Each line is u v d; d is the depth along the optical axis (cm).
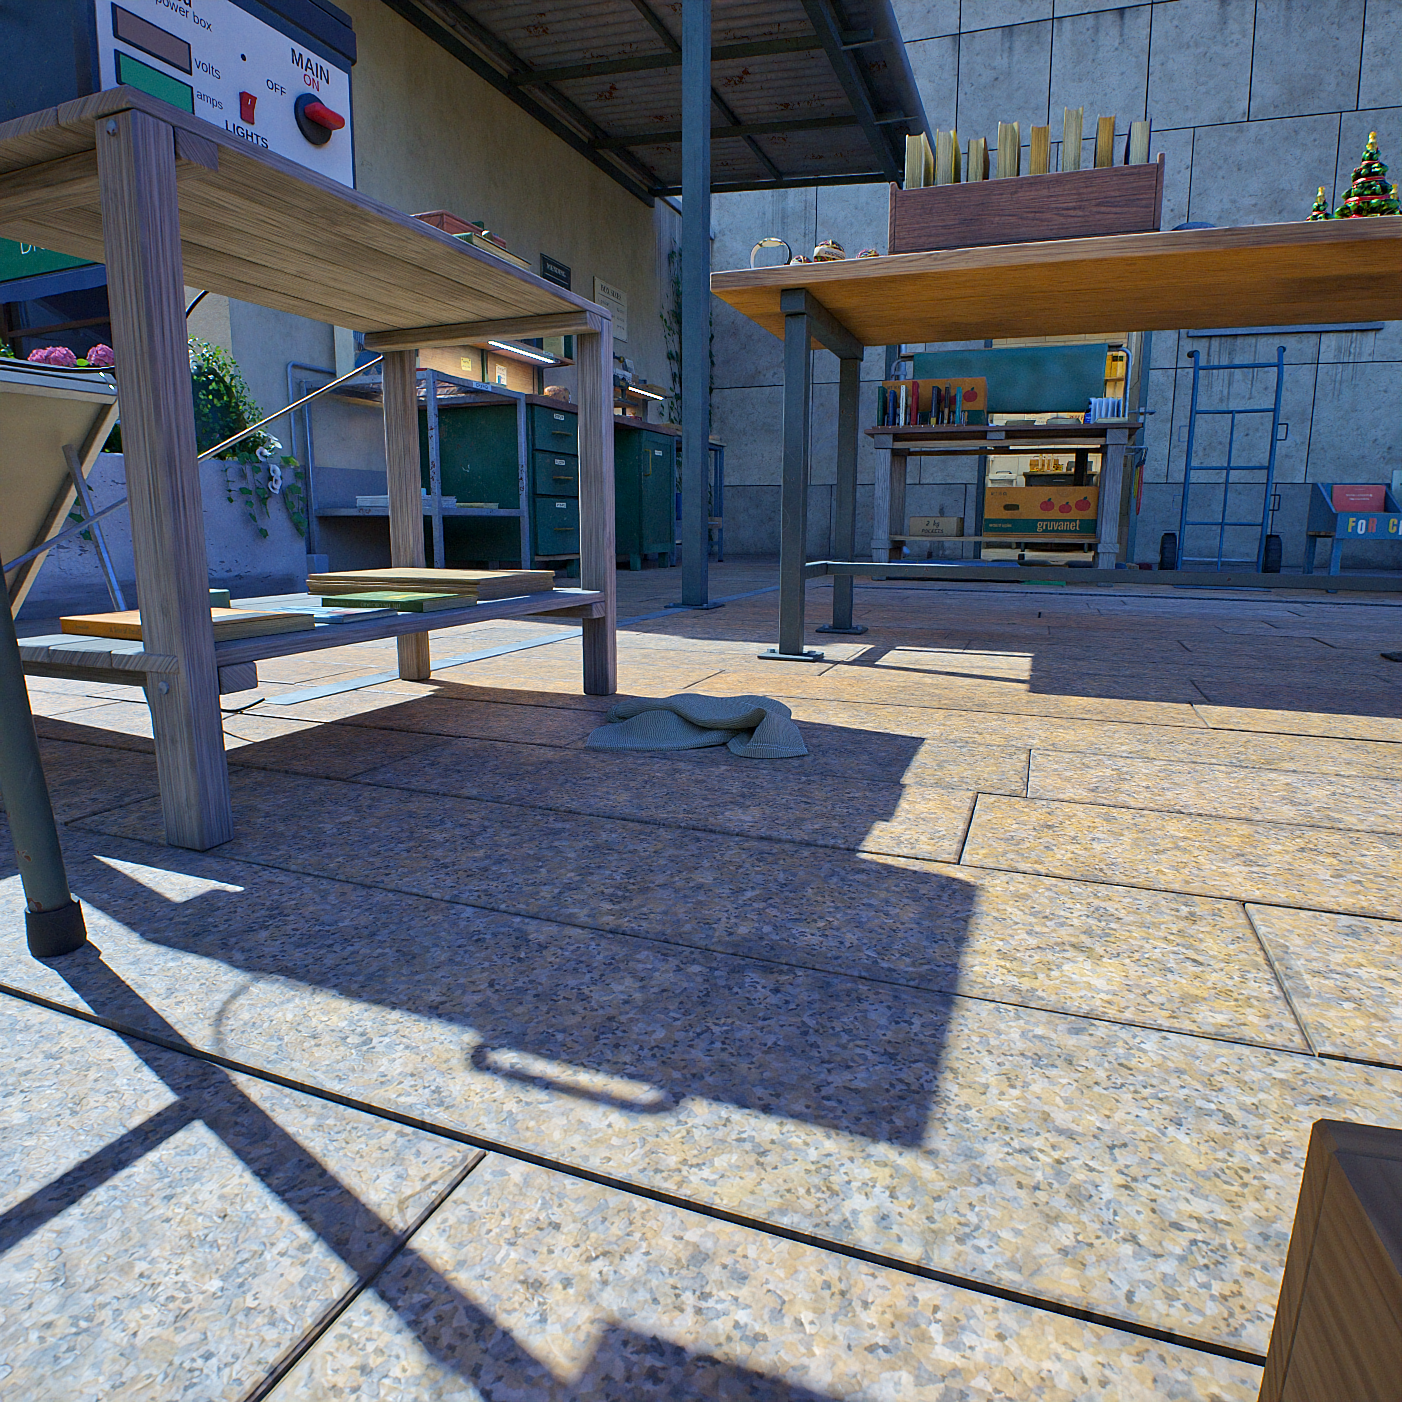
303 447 370.7
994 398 464.9
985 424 464.3
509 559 423.5
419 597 111.5
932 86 690.0
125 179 64.8
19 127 67.7
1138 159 148.4
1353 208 137.9
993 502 428.6
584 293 578.7
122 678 80.0
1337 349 625.0
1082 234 150.1
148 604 71.6
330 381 356.5
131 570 255.5
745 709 118.4
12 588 127.2
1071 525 418.4
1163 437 676.4
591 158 566.6
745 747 107.3
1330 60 595.1
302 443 370.0
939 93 689.2
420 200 425.0
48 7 69.7
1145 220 146.3
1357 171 138.7
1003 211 153.8
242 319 337.0
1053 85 659.8
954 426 419.9
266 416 351.6
